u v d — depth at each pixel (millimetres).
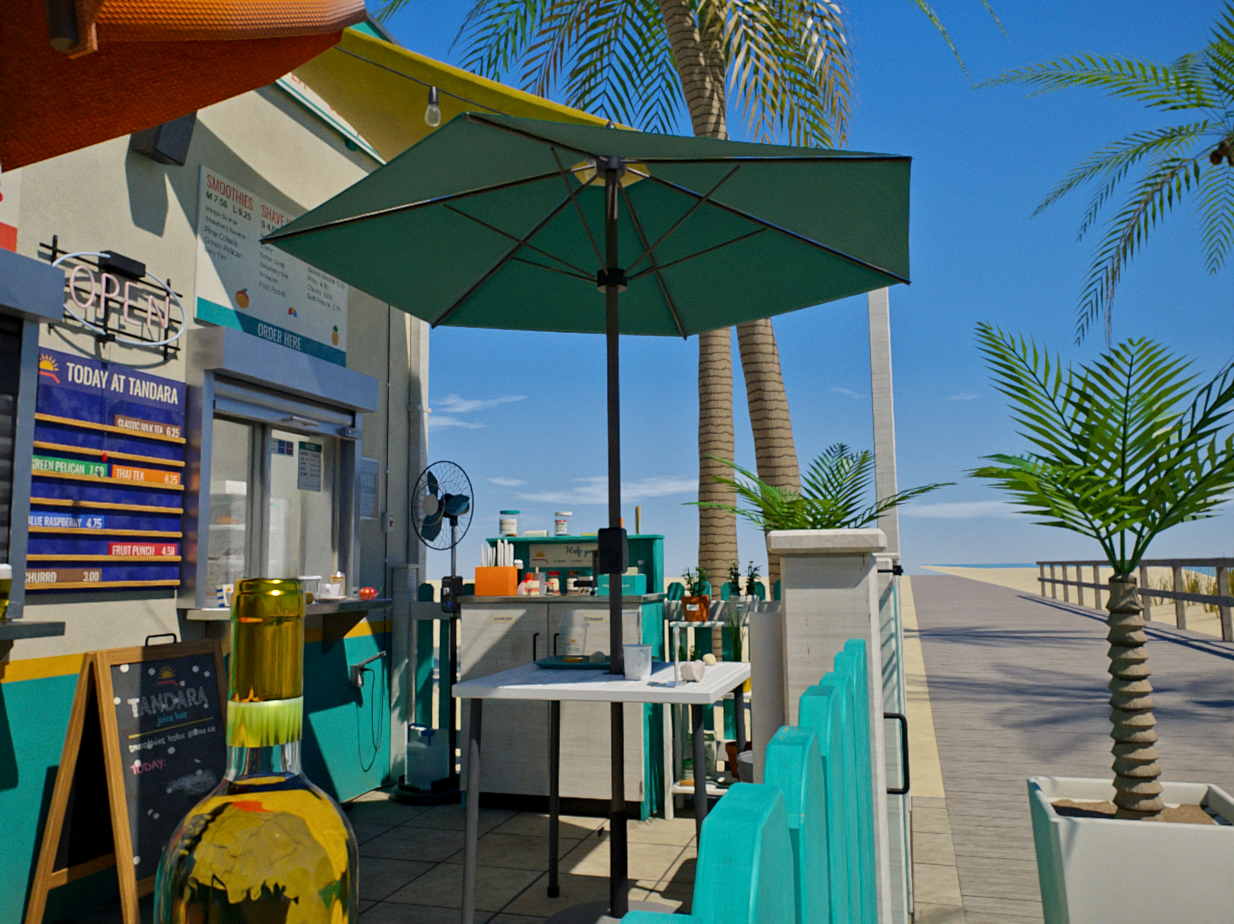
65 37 412
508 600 4180
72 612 2991
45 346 2939
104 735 2710
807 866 344
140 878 2699
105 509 3110
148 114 597
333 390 4125
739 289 3411
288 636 378
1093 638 13012
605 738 4003
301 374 3909
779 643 953
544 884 3174
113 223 3217
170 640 3382
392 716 4764
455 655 4577
